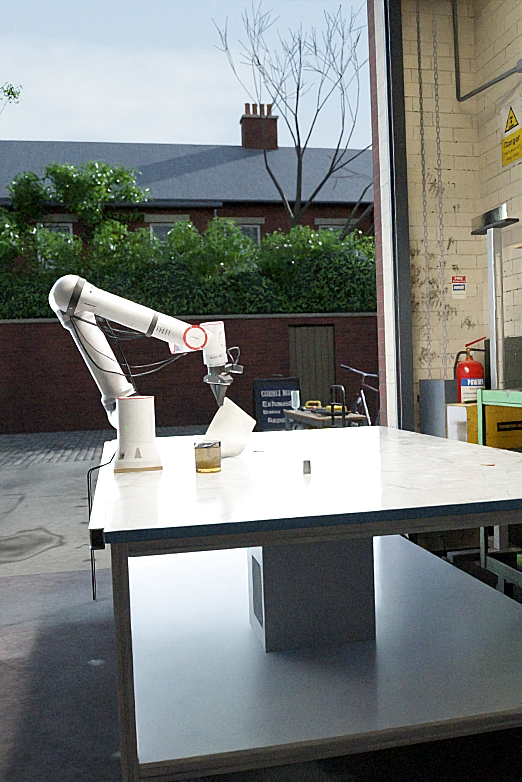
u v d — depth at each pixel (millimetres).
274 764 1423
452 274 3708
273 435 3156
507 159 3436
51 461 8290
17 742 1891
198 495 1688
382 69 3629
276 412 8141
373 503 1516
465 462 2089
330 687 1675
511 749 1774
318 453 2437
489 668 1744
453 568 2619
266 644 1896
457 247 3710
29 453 9204
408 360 3578
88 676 2307
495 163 3556
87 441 10644
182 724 1519
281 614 1903
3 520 4903
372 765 1731
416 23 3635
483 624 2043
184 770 1393
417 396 3680
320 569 1923
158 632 2073
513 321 3459
